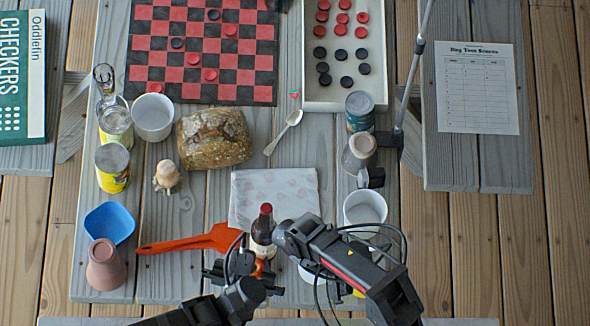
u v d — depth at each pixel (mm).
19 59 3326
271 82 3025
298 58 3064
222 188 2897
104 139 2864
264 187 2895
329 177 2926
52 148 3261
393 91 3038
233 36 3076
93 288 2770
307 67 3050
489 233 3714
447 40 3481
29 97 3277
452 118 3371
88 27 3946
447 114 3376
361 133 2879
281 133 2963
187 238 2813
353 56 3071
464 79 3427
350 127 2943
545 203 3779
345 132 2981
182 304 2393
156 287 2780
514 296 3630
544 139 3866
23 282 3559
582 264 3688
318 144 2963
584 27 4060
